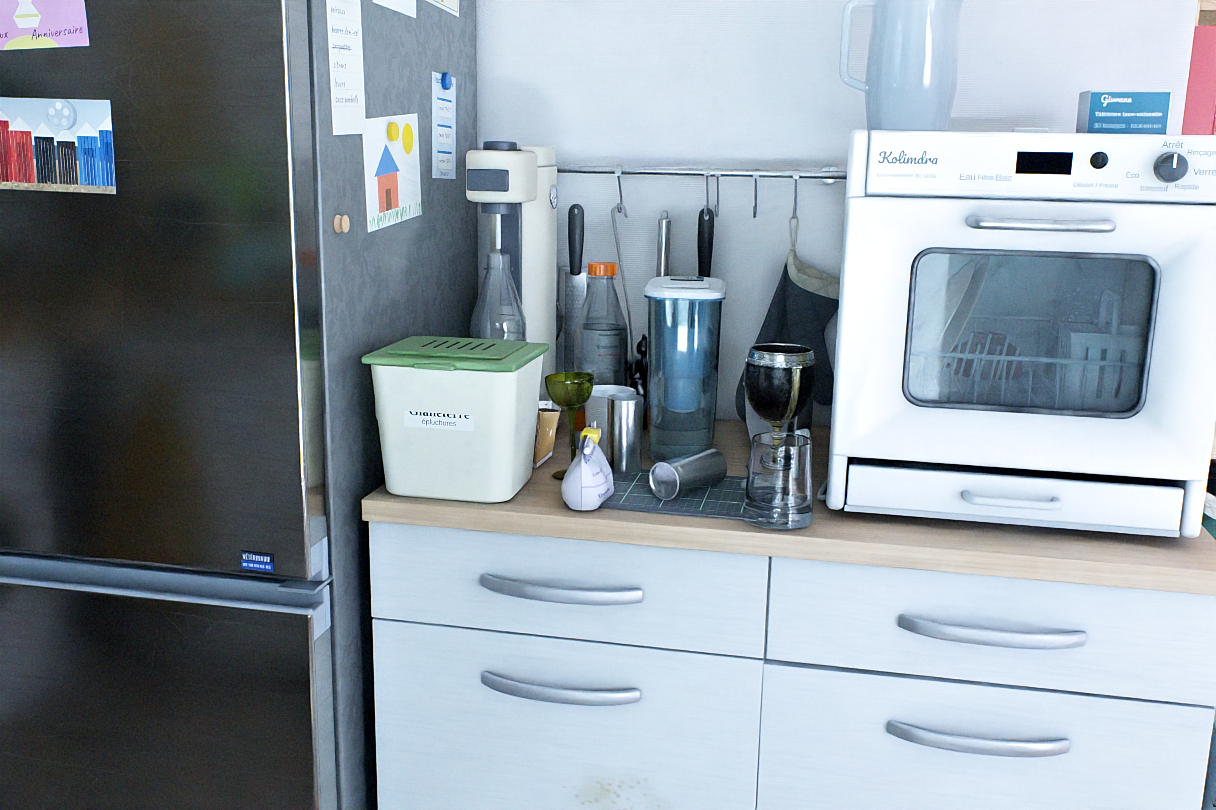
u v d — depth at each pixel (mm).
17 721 1506
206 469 1366
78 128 1304
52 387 1385
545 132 1868
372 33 1446
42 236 1344
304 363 1323
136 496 1394
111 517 1408
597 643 1436
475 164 1593
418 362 1389
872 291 1321
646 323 1901
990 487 1345
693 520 1384
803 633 1377
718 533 1353
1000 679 1339
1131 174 1241
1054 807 1358
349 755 1521
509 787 1507
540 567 1430
